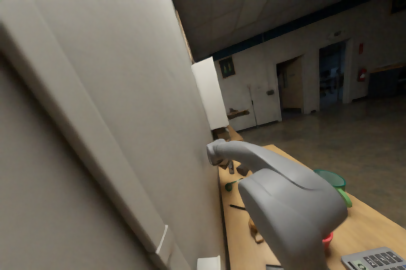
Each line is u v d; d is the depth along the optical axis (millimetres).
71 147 63
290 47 2795
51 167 54
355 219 326
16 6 50
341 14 2530
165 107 207
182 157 220
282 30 2702
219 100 1100
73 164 62
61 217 53
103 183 69
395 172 1043
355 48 2701
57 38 71
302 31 2678
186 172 218
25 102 52
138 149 112
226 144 181
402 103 2195
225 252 345
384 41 2618
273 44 2803
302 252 63
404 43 2601
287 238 64
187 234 158
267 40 2787
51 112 56
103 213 69
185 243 147
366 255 254
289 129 2662
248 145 142
